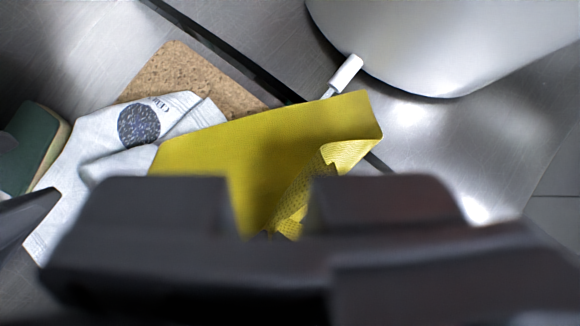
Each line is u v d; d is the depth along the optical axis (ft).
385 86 1.014
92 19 1.039
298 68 1.024
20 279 0.936
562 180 2.363
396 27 0.651
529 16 0.437
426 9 0.530
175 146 0.905
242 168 0.948
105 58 1.045
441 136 0.990
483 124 0.994
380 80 1.016
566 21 0.450
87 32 1.062
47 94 1.031
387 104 1.005
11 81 0.921
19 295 0.929
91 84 1.031
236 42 1.040
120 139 0.967
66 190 0.971
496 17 0.457
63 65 1.047
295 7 1.057
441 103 1.005
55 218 0.958
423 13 0.547
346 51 0.936
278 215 0.434
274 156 0.954
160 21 1.059
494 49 0.556
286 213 0.428
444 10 0.503
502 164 0.974
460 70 0.702
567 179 2.313
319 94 1.011
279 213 0.434
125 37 1.054
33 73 0.966
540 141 0.984
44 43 0.930
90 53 1.050
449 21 0.525
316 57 1.029
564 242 3.178
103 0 1.020
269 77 1.068
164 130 0.974
